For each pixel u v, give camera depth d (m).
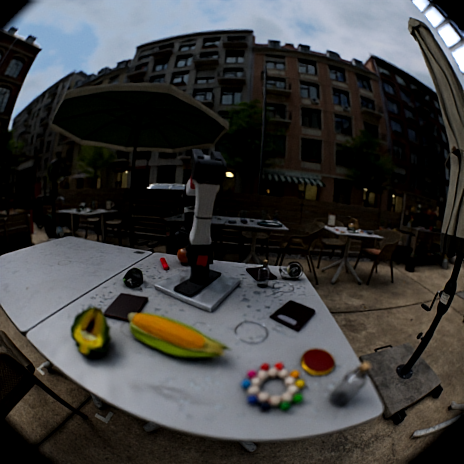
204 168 0.464
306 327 0.399
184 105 1.958
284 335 0.374
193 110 2.133
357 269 2.703
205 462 0.279
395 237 2.106
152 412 0.155
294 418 0.157
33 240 2.459
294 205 3.442
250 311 0.476
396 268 2.636
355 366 0.242
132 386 0.195
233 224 2.079
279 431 0.137
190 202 0.726
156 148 3.850
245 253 3.420
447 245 0.453
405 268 2.515
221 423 0.156
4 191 4.137
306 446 0.334
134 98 1.787
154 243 3.362
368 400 0.149
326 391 0.200
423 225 2.940
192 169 0.490
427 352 0.620
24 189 4.052
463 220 0.359
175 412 0.166
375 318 1.313
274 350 0.325
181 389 0.214
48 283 0.403
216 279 0.632
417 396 0.289
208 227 0.547
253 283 0.656
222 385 0.233
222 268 0.783
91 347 0.224
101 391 0.160
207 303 0.474
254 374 0.245
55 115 1.412
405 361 0.613
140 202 3.774
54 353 0.184
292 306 0.486
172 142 3.643
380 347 0.862
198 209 0.514
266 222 2.376
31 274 0.406
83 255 0.706
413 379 0.431
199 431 0.137
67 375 0.156
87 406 0.395
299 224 3.484
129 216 2.641
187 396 0.201
